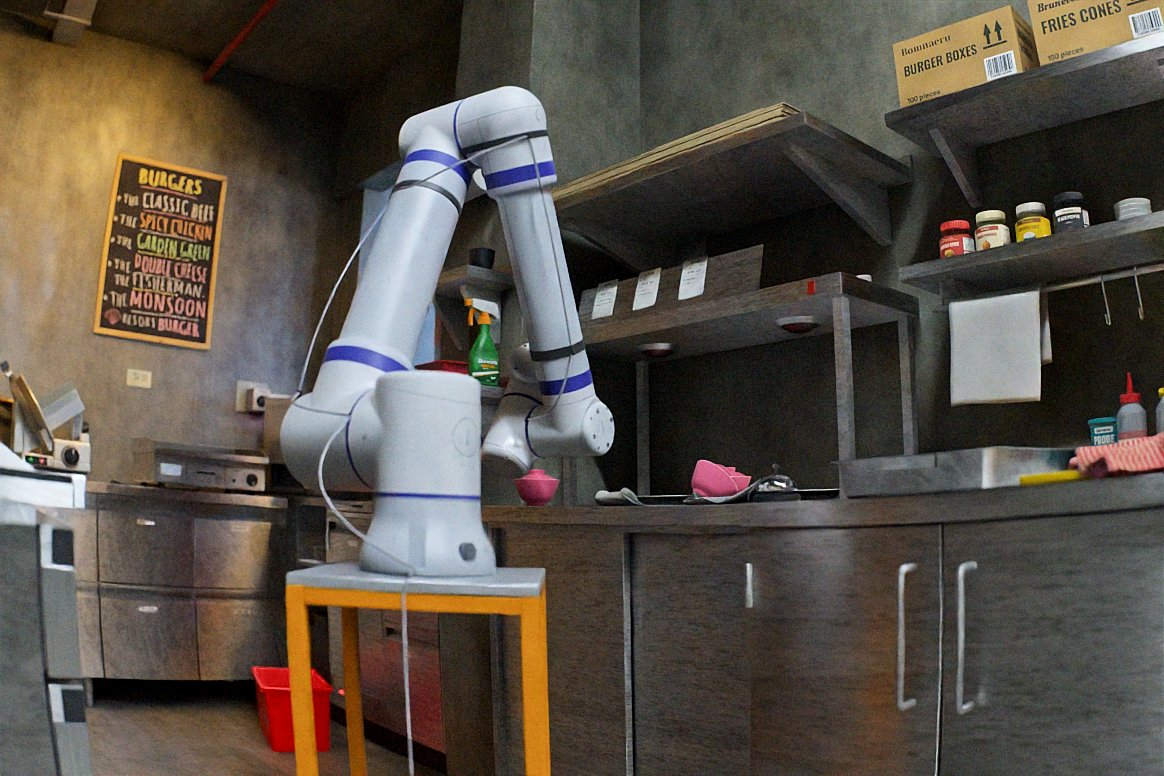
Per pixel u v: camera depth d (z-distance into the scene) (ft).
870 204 6.854
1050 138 6.143
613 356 8.120
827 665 4.227
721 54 8.622
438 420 4.045
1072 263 5.532
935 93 6.054
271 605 10.342
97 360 11.071
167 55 12.410
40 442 9.422
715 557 5.544
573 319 5.415
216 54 12.763
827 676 4.214
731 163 6.594
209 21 11.760
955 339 5.781
